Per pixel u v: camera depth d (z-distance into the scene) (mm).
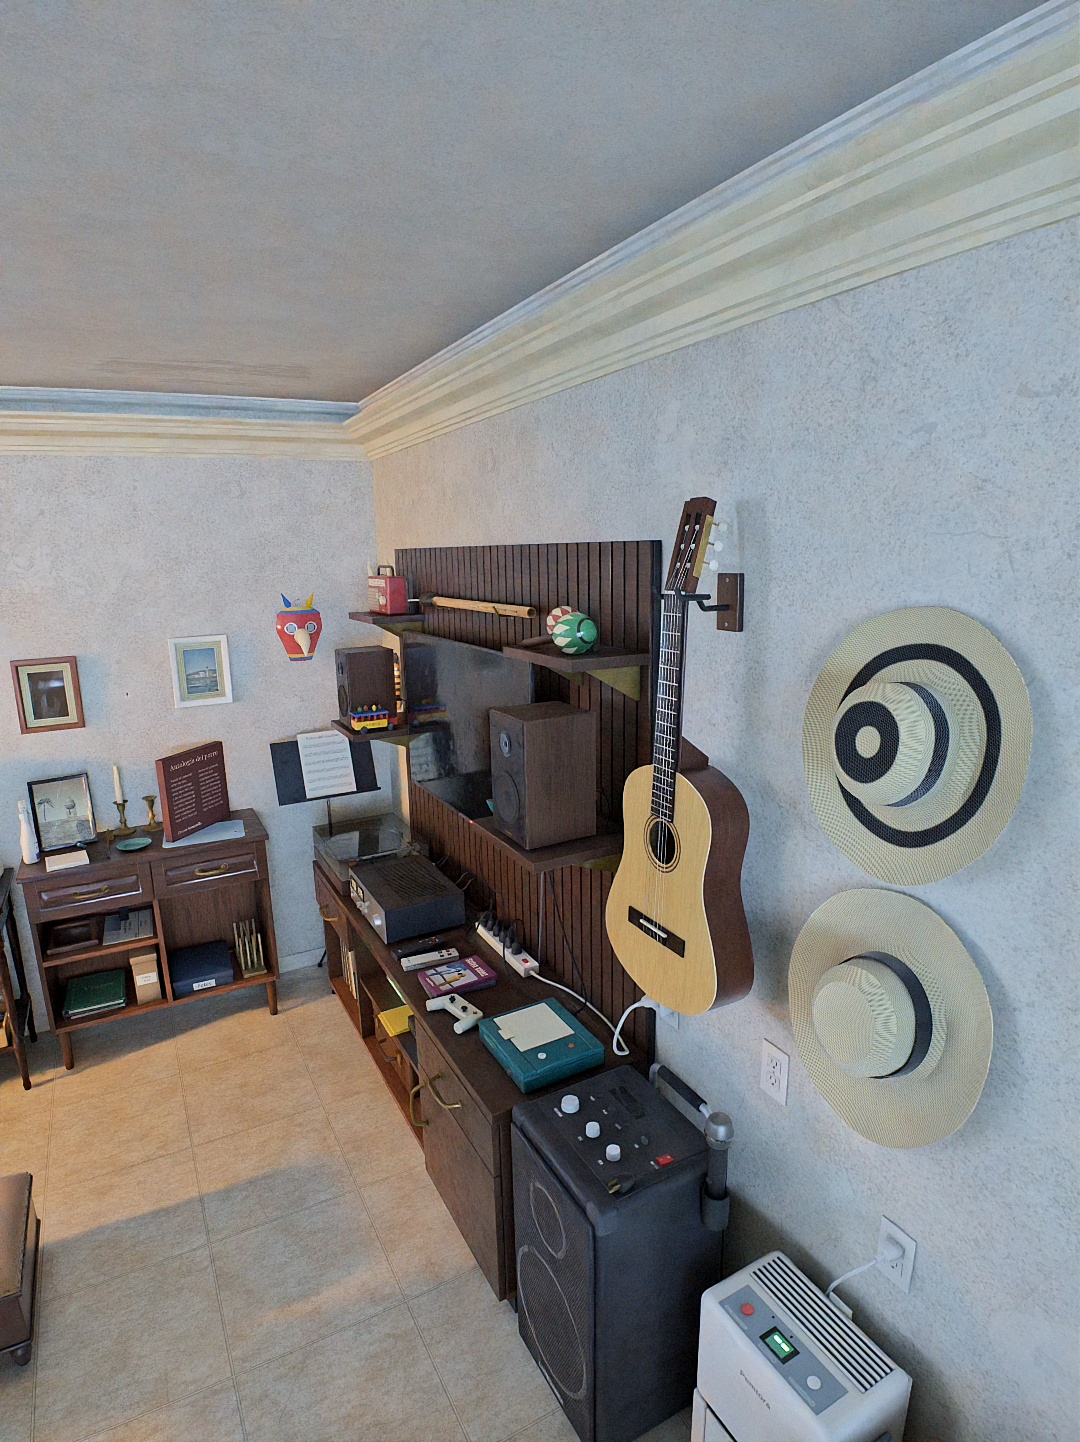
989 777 1046
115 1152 2424
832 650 1304
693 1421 1476
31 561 2790
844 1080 1306
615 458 1779
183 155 1146
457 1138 1946
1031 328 956
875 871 1178
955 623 1090
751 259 1232
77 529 2844
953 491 1080
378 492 3294
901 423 1137
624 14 859
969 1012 1125
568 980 2225
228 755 3251
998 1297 1146
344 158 1182
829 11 850
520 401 2108
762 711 1466
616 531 1811
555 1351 1597
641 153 1189
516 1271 1740
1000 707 1037
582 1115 1629
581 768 1746
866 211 1044
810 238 1141
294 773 3240
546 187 1303
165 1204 2222
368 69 953
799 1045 1377
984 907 1112
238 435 2961
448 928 2581
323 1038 3029
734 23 875
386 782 3613
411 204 1356
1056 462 953
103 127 1052
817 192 1059
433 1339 1819
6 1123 2543
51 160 1132
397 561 3089
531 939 2422
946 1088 1148
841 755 1144
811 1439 1173
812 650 1342
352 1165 2379
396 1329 1845
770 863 1494
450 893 2559
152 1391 1683
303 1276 1991
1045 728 1007
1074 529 945
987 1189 1149
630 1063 1882
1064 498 950
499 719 1753
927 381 1092
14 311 1828
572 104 1048
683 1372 1579
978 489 1047
